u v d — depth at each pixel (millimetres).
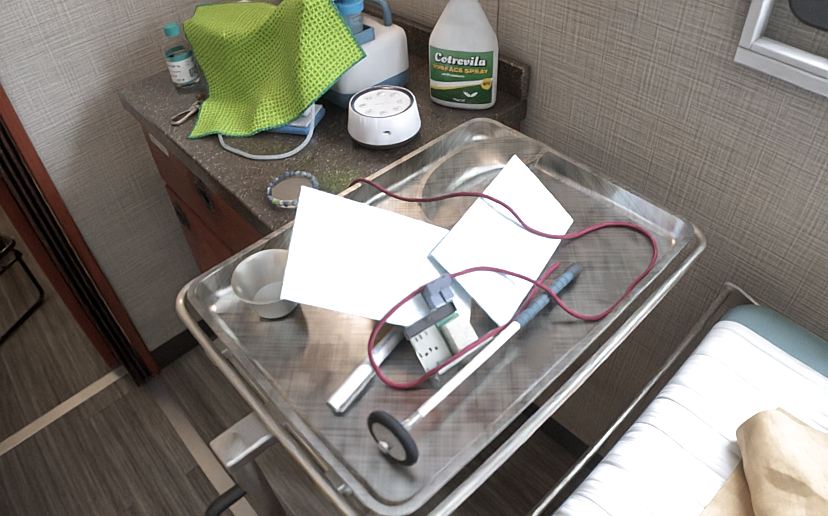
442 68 864
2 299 1876
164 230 1427
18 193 1122
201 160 842
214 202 927
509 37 889
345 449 458
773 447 503
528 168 677
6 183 1180
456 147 743
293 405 487
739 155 698
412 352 523
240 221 864
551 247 600
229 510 1338
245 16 937
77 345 1718
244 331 549
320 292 471
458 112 899
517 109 917
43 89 1055
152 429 1502
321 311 563
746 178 706
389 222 515
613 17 734
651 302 533
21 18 963
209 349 518
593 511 526
